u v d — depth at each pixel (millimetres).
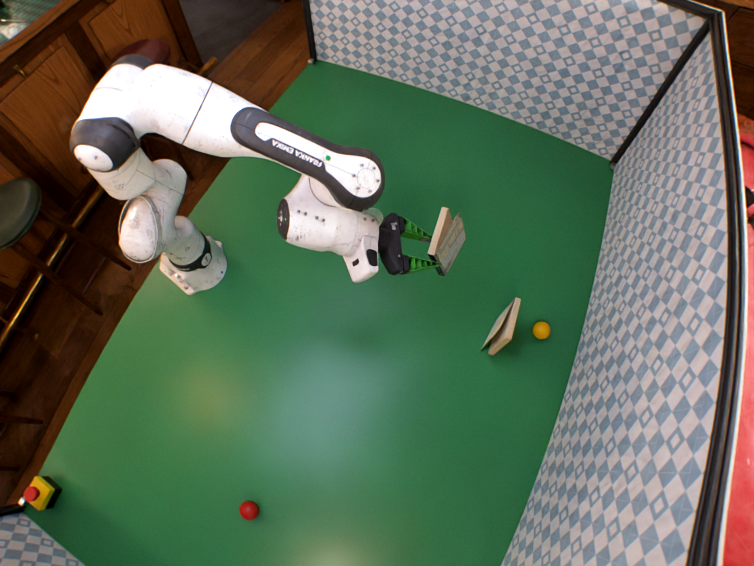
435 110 1424
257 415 1013
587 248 1199
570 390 993
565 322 1105
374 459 971
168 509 909
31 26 1280
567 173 1314
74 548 849
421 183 1292
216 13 2930
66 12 1433
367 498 933
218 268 1141
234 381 1048
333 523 908
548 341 1085
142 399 1024
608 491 600
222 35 2782
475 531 895
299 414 1015
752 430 891
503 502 921
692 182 709
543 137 1378
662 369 608
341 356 1075
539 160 1334
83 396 1021
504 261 1182
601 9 897
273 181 1301
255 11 2908
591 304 1099
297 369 1062
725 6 1689
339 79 1496
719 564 327
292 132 573
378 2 1200
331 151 600
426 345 1085
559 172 1315
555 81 1180
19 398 1699
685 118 814
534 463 957
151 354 1075
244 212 1256
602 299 1028
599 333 959
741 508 813
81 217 1880
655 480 490
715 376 458
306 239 690
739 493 828
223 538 886
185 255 992
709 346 498
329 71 1516
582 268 1172
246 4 2964
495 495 929
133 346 1084
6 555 724
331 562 869
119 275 1978
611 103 1141
